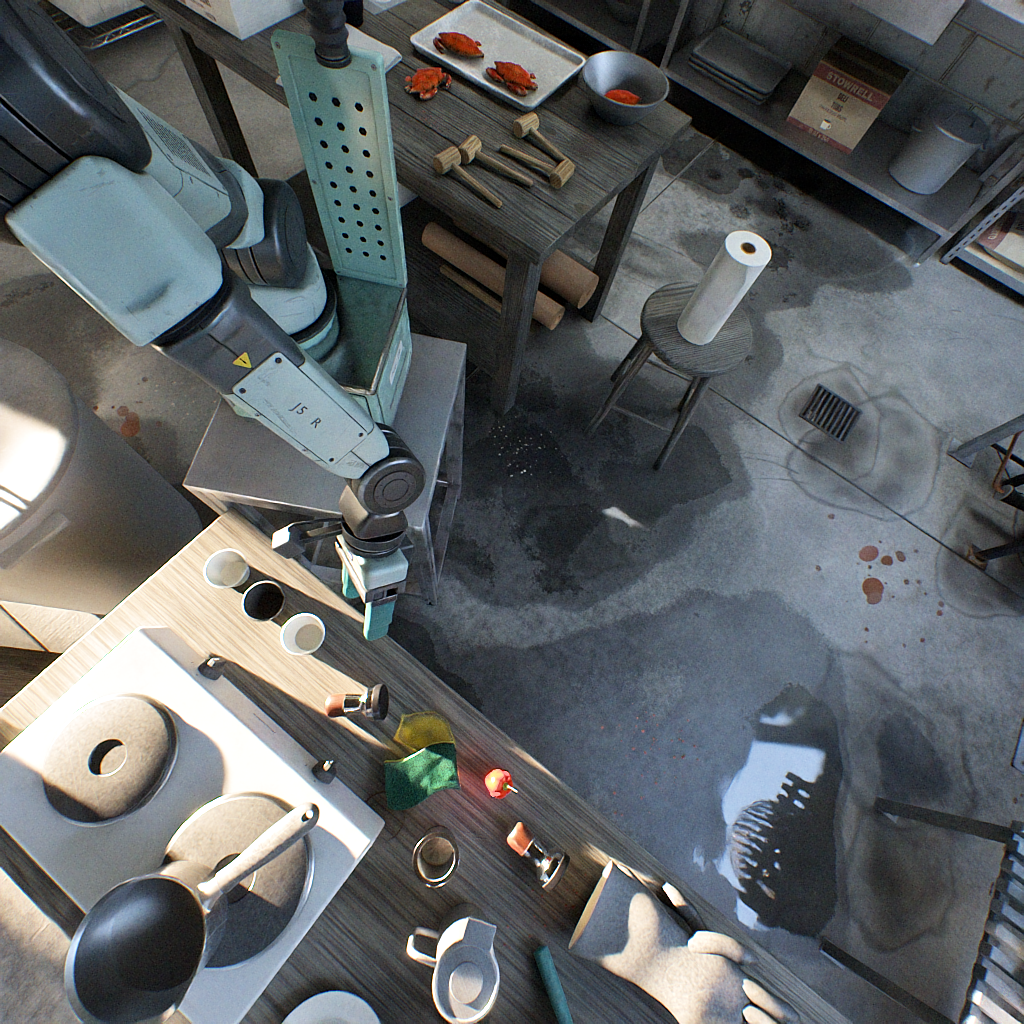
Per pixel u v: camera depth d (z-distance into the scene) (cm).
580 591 170.6
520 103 132.4
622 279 226.1
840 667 172.0
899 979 140.7
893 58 247.0
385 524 51.5
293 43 49.5
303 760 71.8
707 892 142.8
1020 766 166.0
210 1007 58.8
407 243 192.1
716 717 160.8
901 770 161.8
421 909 70.7
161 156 33.6
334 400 39.8
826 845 151.0
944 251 261.3
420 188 132.5
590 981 70.0
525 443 189.1
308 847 65.3
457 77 137.2
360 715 78.7
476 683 155.8
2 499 92.7
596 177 129.1
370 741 77.5
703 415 203.9
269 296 64.1
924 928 146.1
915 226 266.1
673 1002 66.2
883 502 199.1
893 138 258.5
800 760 159.1
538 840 73.1
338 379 70.2
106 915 57.8
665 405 203.5
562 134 133.8
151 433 172.6
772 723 162.3
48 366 103.2
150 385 179.2
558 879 69.4
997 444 208.1
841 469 202.5
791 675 168.9
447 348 103.4
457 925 64.7
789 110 256.3
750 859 147.2
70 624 148.1
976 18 222.7
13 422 98.2
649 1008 69.7
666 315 146.7
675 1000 66.2
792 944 140.7
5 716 73.0
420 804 75.3
